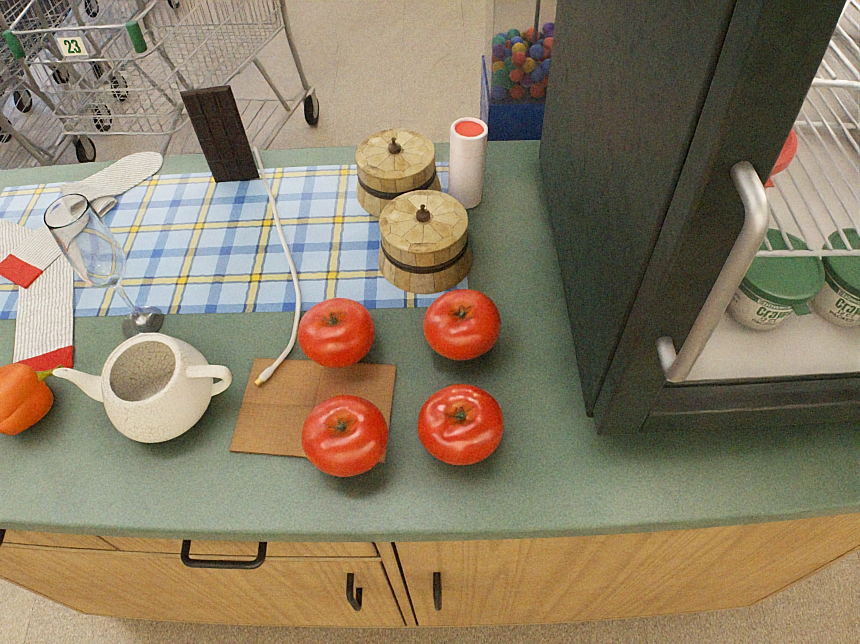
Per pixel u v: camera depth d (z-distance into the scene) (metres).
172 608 1.165
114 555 0.839
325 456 0.609
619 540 0.764
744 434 0.670
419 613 1.147
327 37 2.981
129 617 1.294
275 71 2.807
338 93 2.668
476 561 0.828
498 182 0.938
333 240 0.875
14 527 0.650
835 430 0.665
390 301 0.805
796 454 0.651
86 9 3.234
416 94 2.639
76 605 1.213
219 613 1.186
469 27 2.989
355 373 0.737
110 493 0.655
